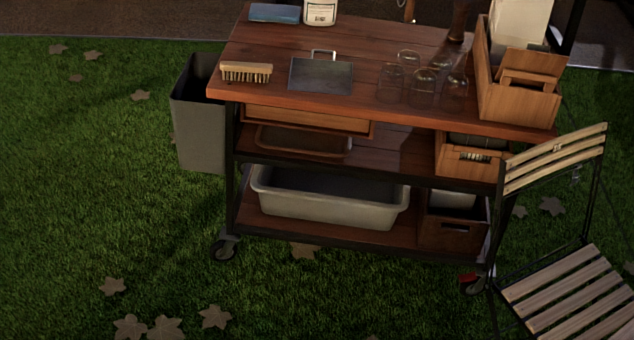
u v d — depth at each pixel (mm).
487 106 1904
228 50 2127
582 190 2898
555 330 1741
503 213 2150
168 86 3281
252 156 2151
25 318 2216
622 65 3764
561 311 1784
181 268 2439
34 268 2382
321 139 2231
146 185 2762
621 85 3592
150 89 3255
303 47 2167
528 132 1905
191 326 2256
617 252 2618
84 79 3296
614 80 3638
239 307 2324
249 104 2066
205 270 2438
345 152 2160
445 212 2466
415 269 2514
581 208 2821
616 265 2575
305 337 2252
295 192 2296
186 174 2830
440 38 2275
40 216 2578
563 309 1789
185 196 2730
